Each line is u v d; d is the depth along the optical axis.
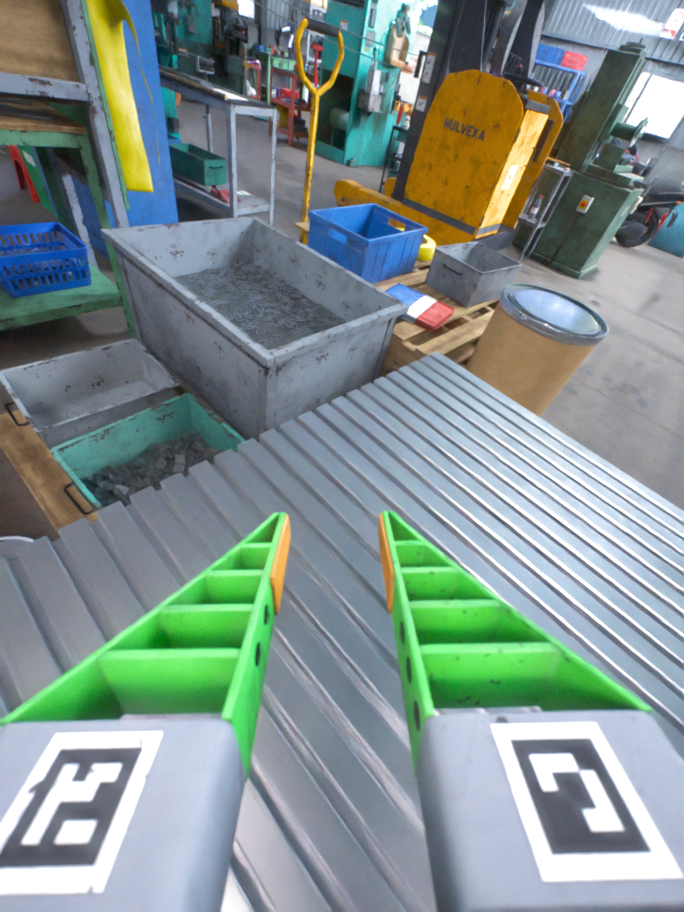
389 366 1.692
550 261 4.094
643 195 3.506
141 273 1.353
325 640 0.310
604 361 2.749
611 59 3.295
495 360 1.477
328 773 0.245
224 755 0.060
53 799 0.054
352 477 0.419
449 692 0.082
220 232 1.649
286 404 1.274
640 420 2.279
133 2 1.623
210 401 1.475
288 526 0.128
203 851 0.051
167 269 1.578
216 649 0.077
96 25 1.214
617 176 3.511
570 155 3.762
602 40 7.372
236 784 0.066
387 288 1.863
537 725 0.062
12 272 1.483
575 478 0.496
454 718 0.063
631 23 7.041
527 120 2.725
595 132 3.563
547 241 4.087
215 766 0.058
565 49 7.758
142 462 1.172
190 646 0.092
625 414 2.292
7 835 0.050
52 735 0.061
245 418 1.337
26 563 0.294
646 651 0.347
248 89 7.649
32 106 1.334
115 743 0.060
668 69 7.003
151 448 1.194
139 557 0.314
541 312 1.368
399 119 4.316
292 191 4.128
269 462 0.410
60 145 1.271
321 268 1.594
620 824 0.051
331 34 1.748
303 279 1.695
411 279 2.006
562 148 3.784
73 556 0.305
